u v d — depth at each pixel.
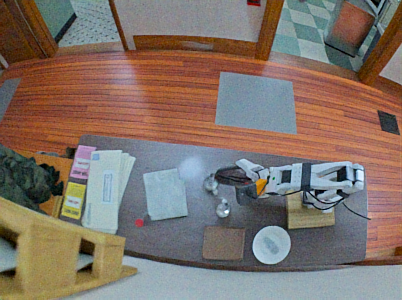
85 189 0.660
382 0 1.841
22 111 1.739
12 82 1.908
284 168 0.501
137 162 0.693
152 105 1.710
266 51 1.778
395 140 1.602
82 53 1.975
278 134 1.615
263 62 1.877
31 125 1.674
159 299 0.226
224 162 0.692
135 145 0.714
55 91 1.803
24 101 1.784
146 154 0.702
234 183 0.668
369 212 1.377
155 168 0.686
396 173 1.484
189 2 1.432
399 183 1.448
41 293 0.112
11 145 1.604
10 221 0.114
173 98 1.734
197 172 0.681
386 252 1.236
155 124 1.649
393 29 1.149
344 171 0.401
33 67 1.965
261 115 1.672
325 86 1.798
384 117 1.699
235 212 0.636
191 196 0.654
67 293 0.148
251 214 0.633
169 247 0.600
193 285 0.343
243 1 1.367
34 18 1.471
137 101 1.727
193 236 0.612
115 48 1.965
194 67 1.849
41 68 1.944
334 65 1.900
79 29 2.154
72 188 0.658
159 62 1.878
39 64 1.973
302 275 0.514
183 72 1.828
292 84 1.793
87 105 1.727
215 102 1.715
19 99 1.800
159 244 0.603
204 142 1.594
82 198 0.648
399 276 0.254
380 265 0.483
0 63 1.883
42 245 0.125
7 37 1.602
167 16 1.573
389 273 0.317
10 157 0.447
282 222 0.622
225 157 0.697
